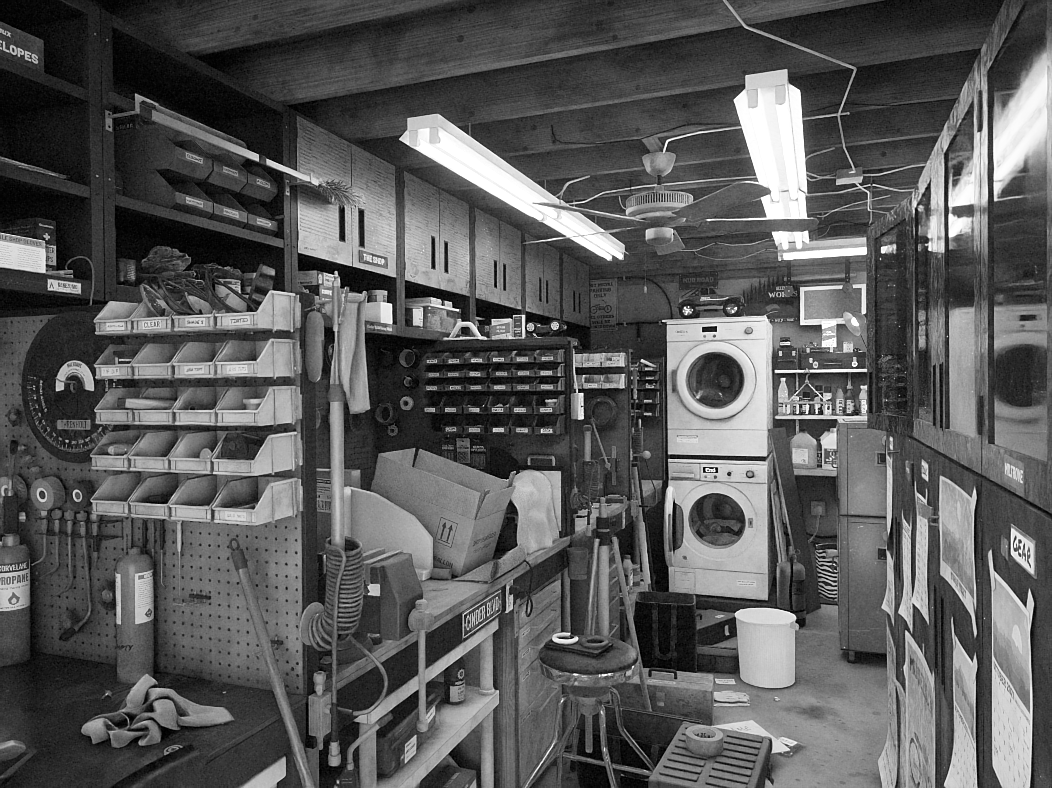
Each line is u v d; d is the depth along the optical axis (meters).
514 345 3.304
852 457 4.330
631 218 3.006
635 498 4.263
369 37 2.410
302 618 1.562
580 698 2.636
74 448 1.791
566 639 2.724
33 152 1.948
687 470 5.522
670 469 5.567
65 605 1.832
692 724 2.685
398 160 3.303
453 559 2.563
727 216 4.376
